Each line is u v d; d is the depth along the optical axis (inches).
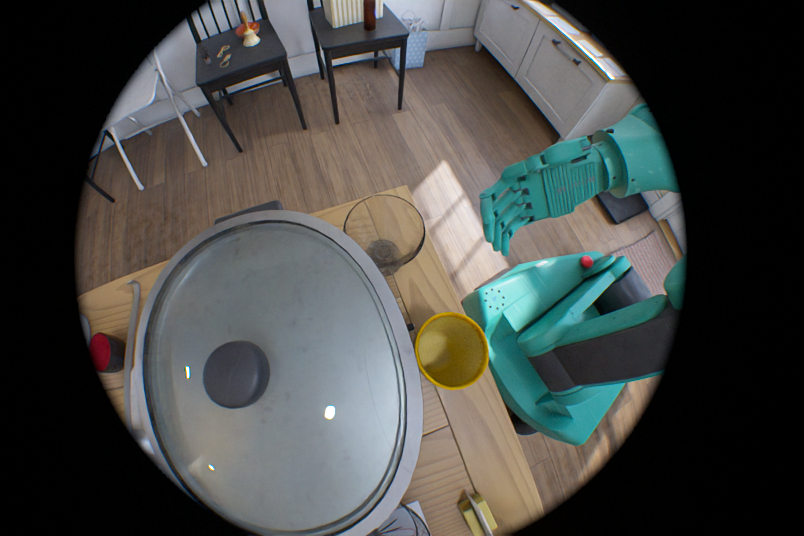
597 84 41.26
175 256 9.21
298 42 58.24
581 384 22.26
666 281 14.53
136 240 49.16
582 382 22.09
